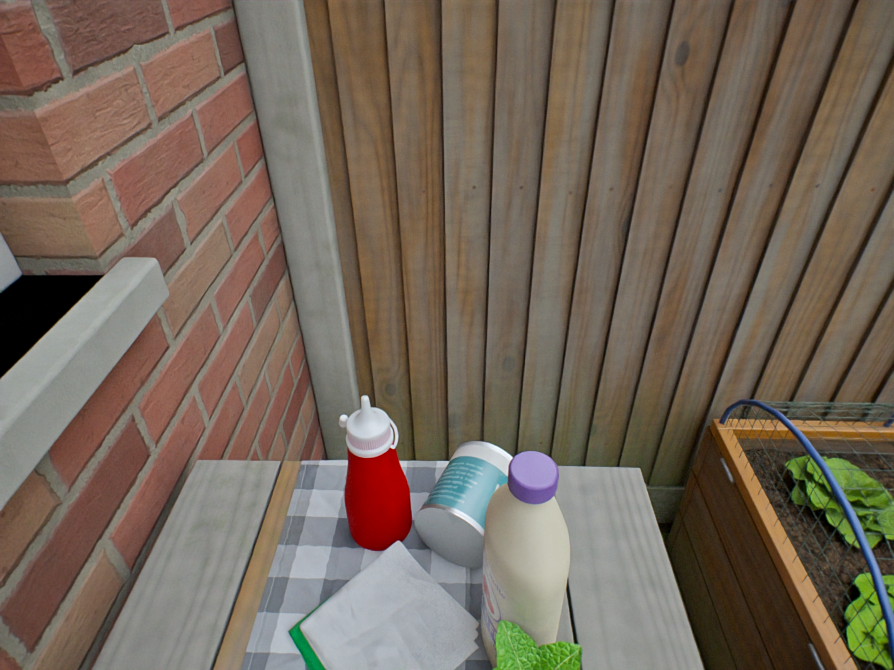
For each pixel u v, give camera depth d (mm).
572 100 966
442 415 1420
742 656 1138
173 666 529
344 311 1214
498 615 457
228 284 862
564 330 1252
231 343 874
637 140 1004
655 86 952
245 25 889
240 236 907
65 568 519
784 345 1240
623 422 1406
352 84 965
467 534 559
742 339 1235
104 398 570
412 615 550
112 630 558
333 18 907
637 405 1360
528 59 933
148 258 596
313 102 961
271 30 892
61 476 511
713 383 1321
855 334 1222
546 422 1416
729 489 1188
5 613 453
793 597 963
